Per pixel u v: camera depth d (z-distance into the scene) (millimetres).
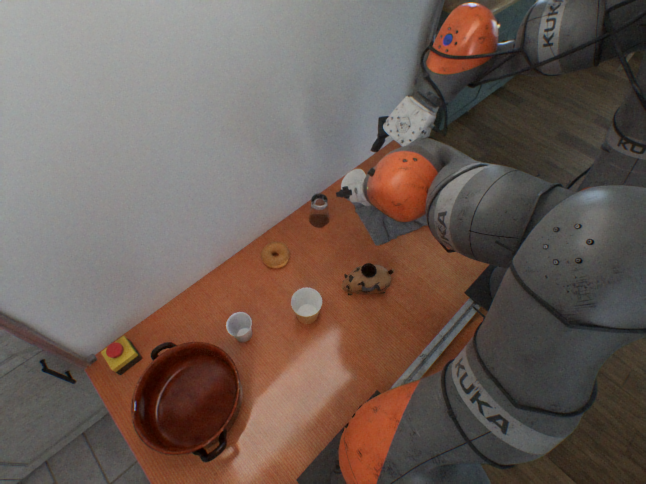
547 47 648
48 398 1187
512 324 351
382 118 952
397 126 906
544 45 650
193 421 939
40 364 1055
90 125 642
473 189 465
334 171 1367
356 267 1211
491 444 398
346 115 1192
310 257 1229
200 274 1162
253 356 1042
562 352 319
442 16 1996
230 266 1205
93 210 749
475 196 459
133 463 1486
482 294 1112
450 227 491
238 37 740
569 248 298
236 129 890
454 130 2670
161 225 910
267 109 923
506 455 397
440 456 440
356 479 515
